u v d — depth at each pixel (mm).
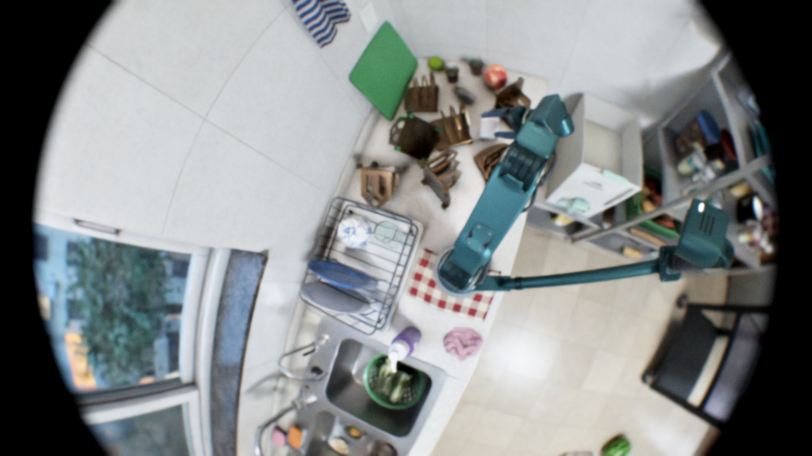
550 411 1123
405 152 696
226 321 512
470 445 1203
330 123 620
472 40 665
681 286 979
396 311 679
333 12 399
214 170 352
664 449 639
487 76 674
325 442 801
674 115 423
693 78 266
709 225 136
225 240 420
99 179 143
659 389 724
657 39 270
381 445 769
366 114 768
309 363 714
